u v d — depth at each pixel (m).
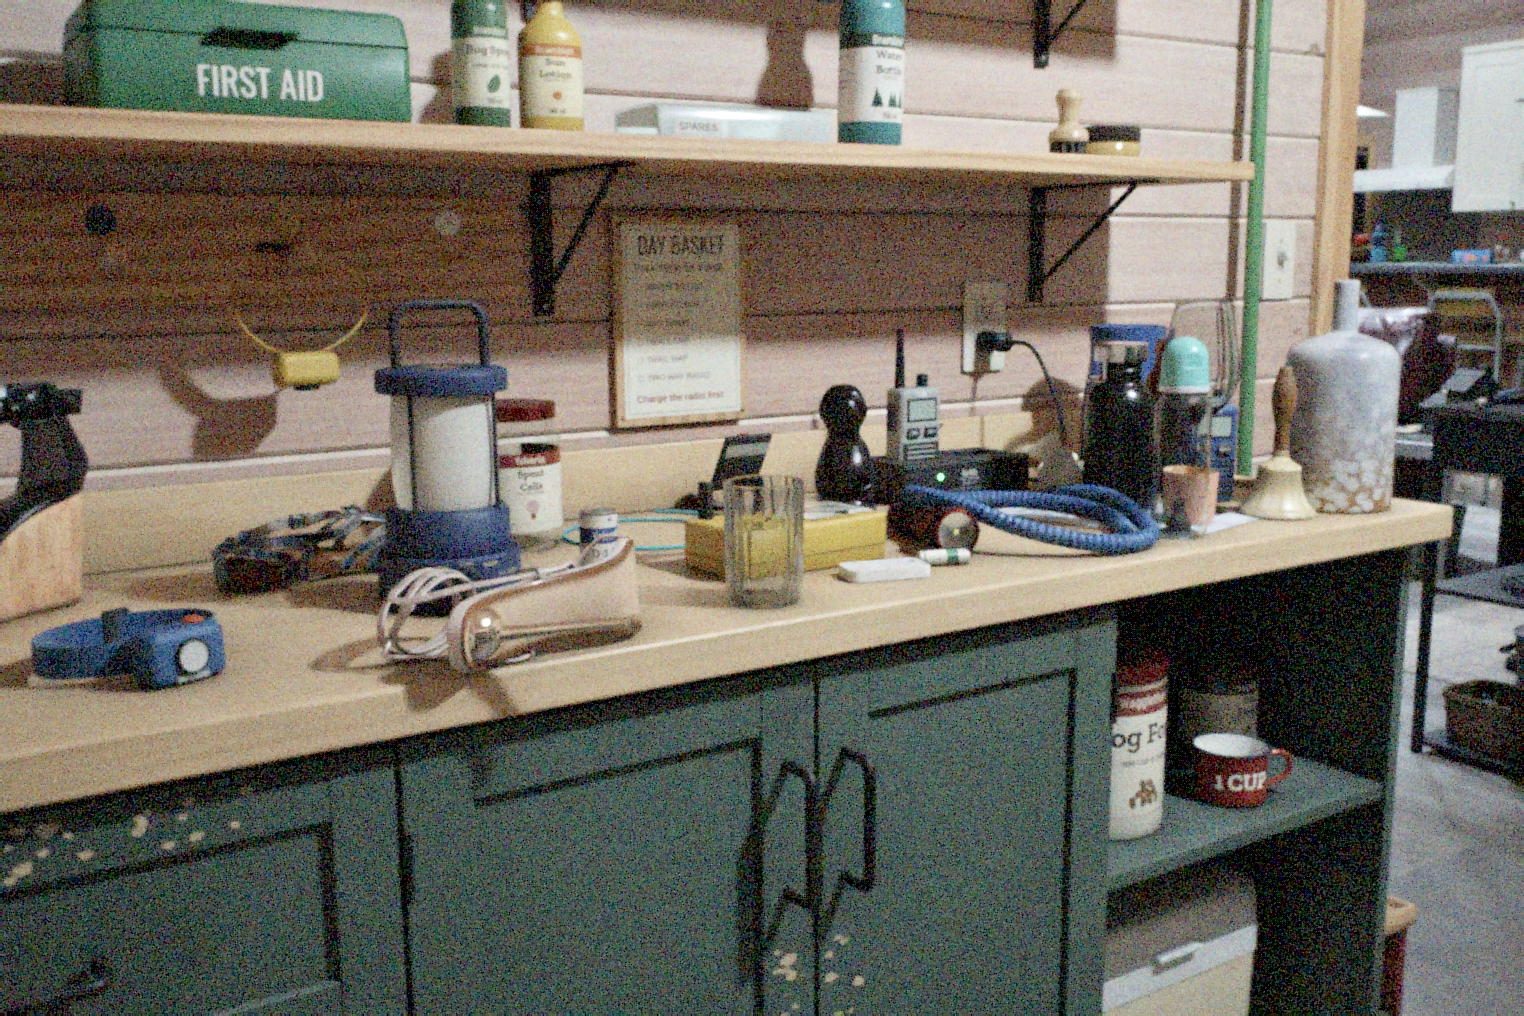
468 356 1.497
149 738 0.875
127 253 1.221
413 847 1.000
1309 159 2.192
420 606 1.146
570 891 1.082
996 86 1.835
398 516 1.153
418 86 1.431
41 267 1.249
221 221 1.325
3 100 1.235
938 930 1.300
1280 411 1.546
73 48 1.152
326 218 1.376
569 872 1.080
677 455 1.631
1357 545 1.526
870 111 1.563
